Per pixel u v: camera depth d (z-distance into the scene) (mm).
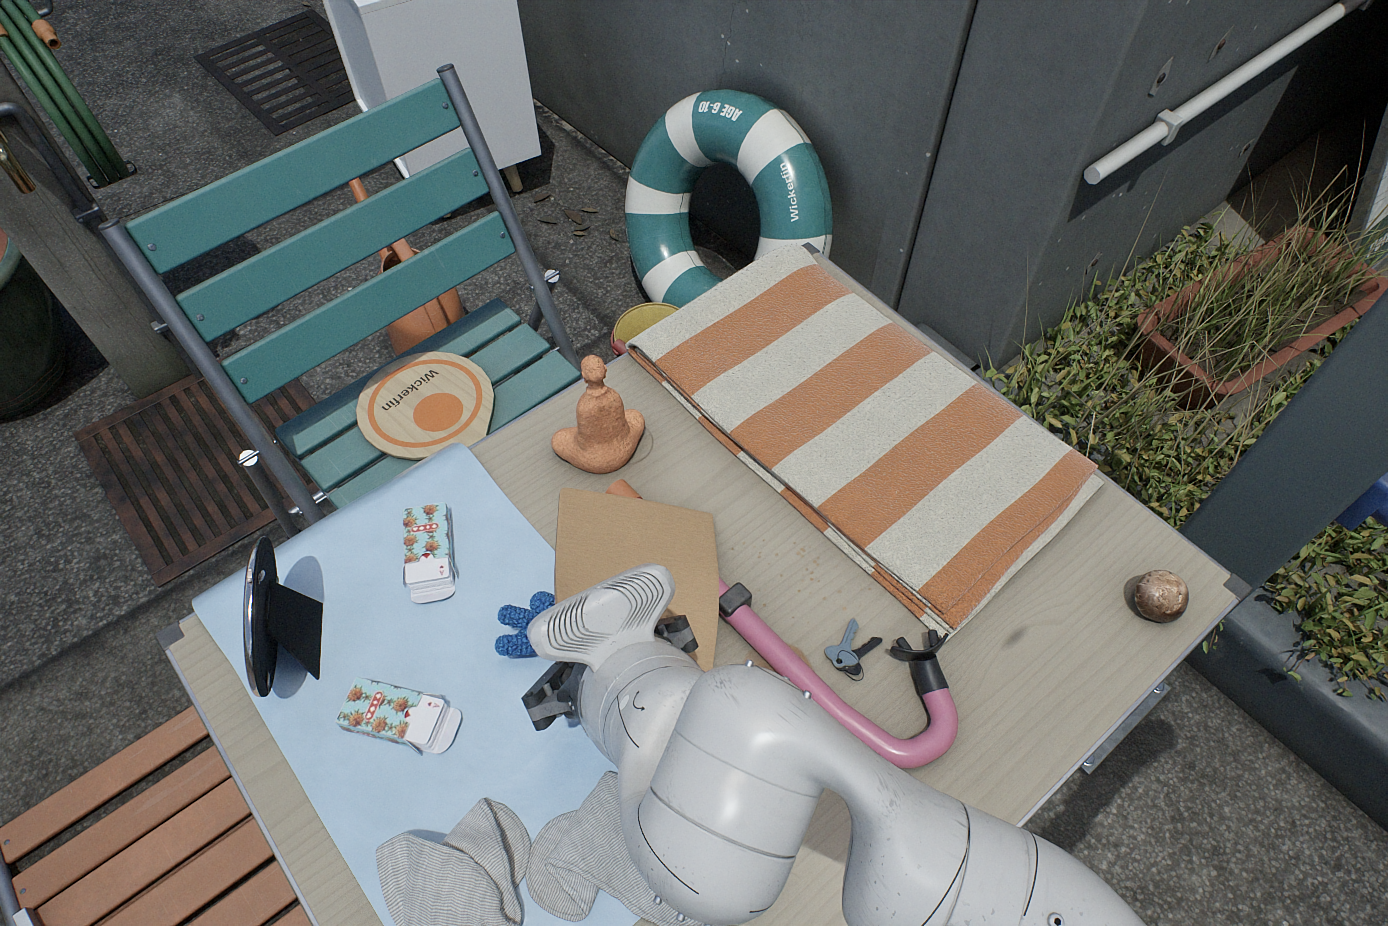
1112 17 1174
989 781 757
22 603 1601
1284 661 1409
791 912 700
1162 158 1548
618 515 849
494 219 1233
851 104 1593
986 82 1377
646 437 949
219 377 1079
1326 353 1733
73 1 2665
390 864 703
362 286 1154
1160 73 1301
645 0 1850
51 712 1494
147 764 1427
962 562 845
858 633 829
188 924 1281
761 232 1716
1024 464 909
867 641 825
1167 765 1462
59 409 1839
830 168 1724
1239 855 1387
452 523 888
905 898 367
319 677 800
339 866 716
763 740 374
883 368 978
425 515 866
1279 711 1454
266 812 738
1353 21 1752
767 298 1032
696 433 953
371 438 1228
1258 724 1500
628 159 2244
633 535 836
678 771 384
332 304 1137
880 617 838
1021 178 1421
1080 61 1241
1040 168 1384
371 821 734
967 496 889
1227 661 1486
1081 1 1195
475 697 792
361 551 869
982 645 824
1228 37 1381
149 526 1686
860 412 945
